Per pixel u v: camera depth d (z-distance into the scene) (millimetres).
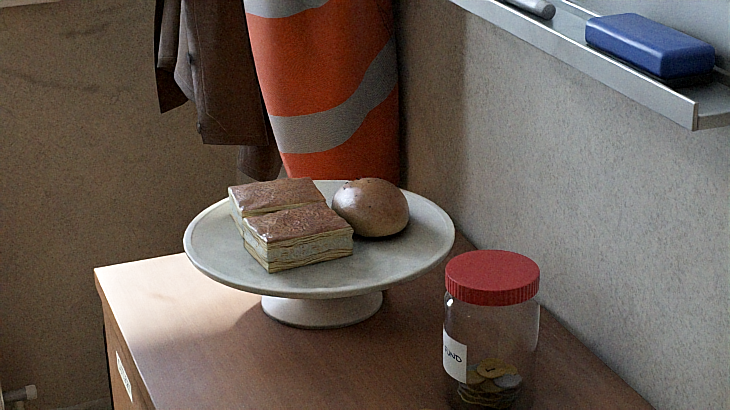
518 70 1293
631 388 1147
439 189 1540
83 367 2528
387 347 1224
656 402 1144
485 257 1109
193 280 1363
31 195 2361
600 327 1219
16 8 2228
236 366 1197
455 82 1445
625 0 1059
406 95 1592
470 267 1092
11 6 2181
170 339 1247
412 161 1608
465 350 1081
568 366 1184
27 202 2363
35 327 2460
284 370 1188
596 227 1195
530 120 1286
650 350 1139
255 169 1950
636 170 1113
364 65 1516
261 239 1204
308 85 1501
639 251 1130
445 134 1496
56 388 2523
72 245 2426
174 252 2508
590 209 1200
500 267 1090
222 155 2469
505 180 1363
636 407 1118
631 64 964
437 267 1380
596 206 1189
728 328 1021
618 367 1198
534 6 1118
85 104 2335
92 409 2559
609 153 1151
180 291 1340
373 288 1172
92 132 2359
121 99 2356
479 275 1077
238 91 1888
